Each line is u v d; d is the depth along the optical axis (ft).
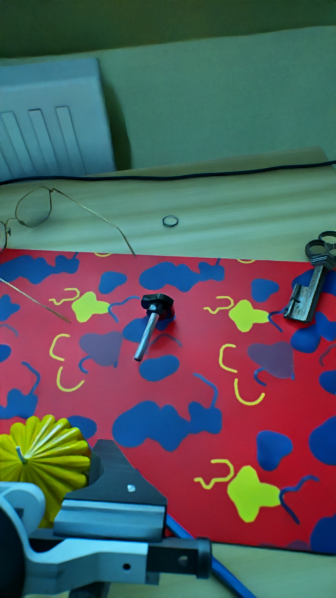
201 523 1.006
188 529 0.999
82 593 0.472
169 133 2.279
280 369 1.244
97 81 1.636
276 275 1.464
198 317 1.367
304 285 1.432
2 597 0.379
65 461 0.732
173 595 0.929
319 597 0.919
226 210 1.686
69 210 1.719
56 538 0.485
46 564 0.437
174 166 1.876
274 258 1.520
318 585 0.932
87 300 1.426
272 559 0.963
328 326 1.329
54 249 1.587
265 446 1.110
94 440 1.135
